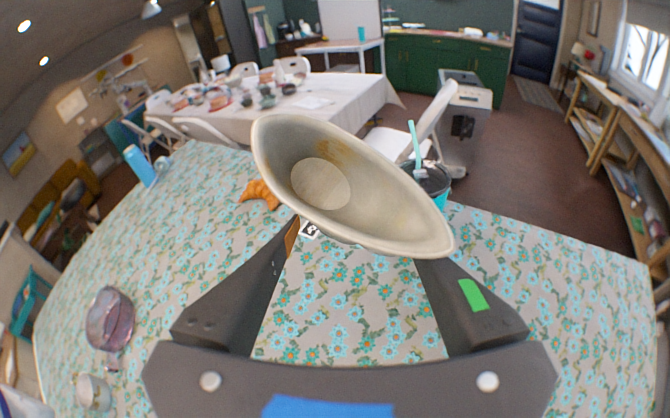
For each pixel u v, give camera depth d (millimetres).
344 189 143
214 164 788
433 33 2171
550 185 1466
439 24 2334
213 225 566
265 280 107
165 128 1494
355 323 363
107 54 2161
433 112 810
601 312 249
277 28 3198
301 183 143
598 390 152
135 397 244
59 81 1515
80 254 550
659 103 564
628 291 243
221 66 2590
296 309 392
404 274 414
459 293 85
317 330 361
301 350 338
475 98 1147
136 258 512
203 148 907
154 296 424
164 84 3182
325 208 140
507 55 1865
